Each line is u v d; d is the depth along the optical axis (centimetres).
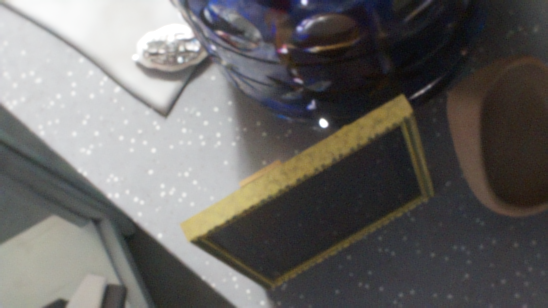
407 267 55.8
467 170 49.4
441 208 56.1
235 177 58.5
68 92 61.5
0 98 62.3
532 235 54.9
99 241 140.2
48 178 122.8
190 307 151.5
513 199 52.0
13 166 114.1
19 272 141.5
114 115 60.7
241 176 58.5
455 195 56.1
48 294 140.0
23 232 143.8
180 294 152.2
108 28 61.7
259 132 58.8
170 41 59.9
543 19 57.2
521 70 51.6
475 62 57.4
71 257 140.5
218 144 59.1
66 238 141.2
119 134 60.4
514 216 55.3
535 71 51.7
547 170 53.9
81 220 138.7
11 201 160.2
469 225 55.6
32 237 143.3
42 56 62.3
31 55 62.5
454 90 48.9
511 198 52.1
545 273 54.4
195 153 59.3
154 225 58.8
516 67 51.0
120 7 61.9
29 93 62.0
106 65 61.3
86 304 9.6
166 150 59.6
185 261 58.1
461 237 55.6
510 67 49.5
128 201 59.4
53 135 61.1
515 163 52.6
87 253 140.2
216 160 59.0
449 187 56.3
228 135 59.1
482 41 57.6
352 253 56.5
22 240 143.5
